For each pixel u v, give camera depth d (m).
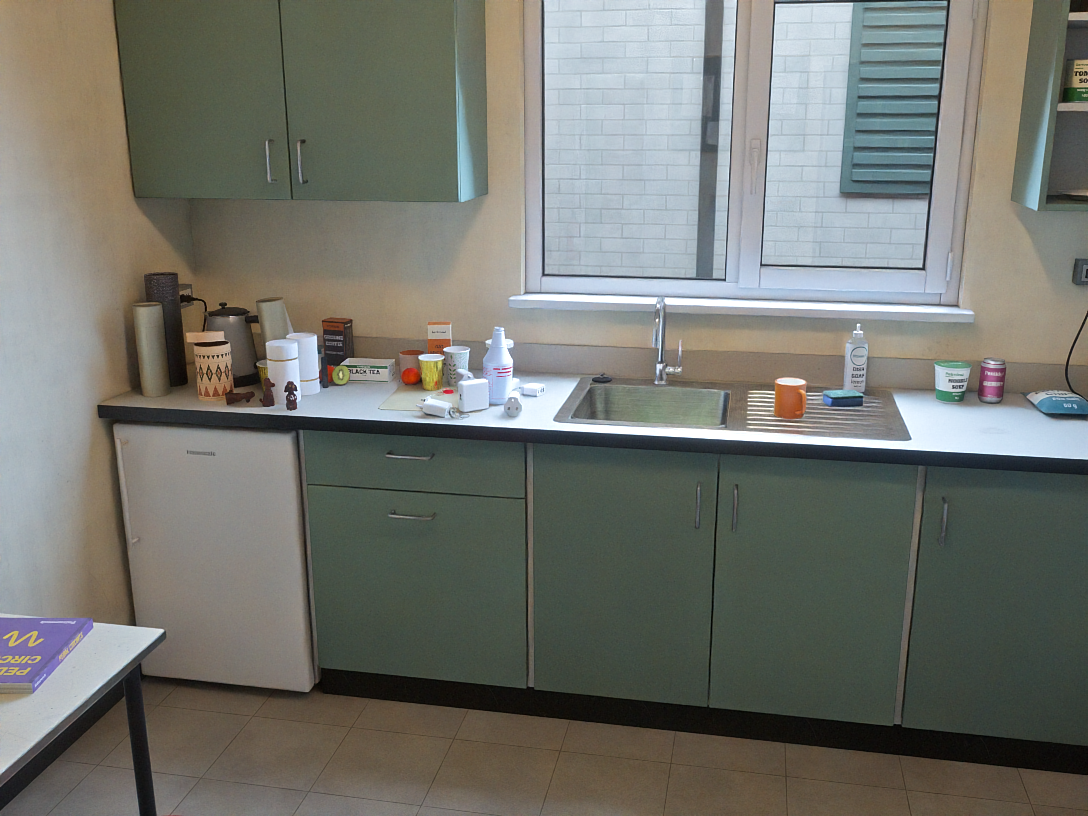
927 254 3.106
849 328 3.163
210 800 2.749
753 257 3.194
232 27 2.946
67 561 2.934
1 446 2.651
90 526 3.029
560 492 2.855
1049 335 3.058
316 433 2.950
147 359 3.060
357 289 3.433
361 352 3.469
